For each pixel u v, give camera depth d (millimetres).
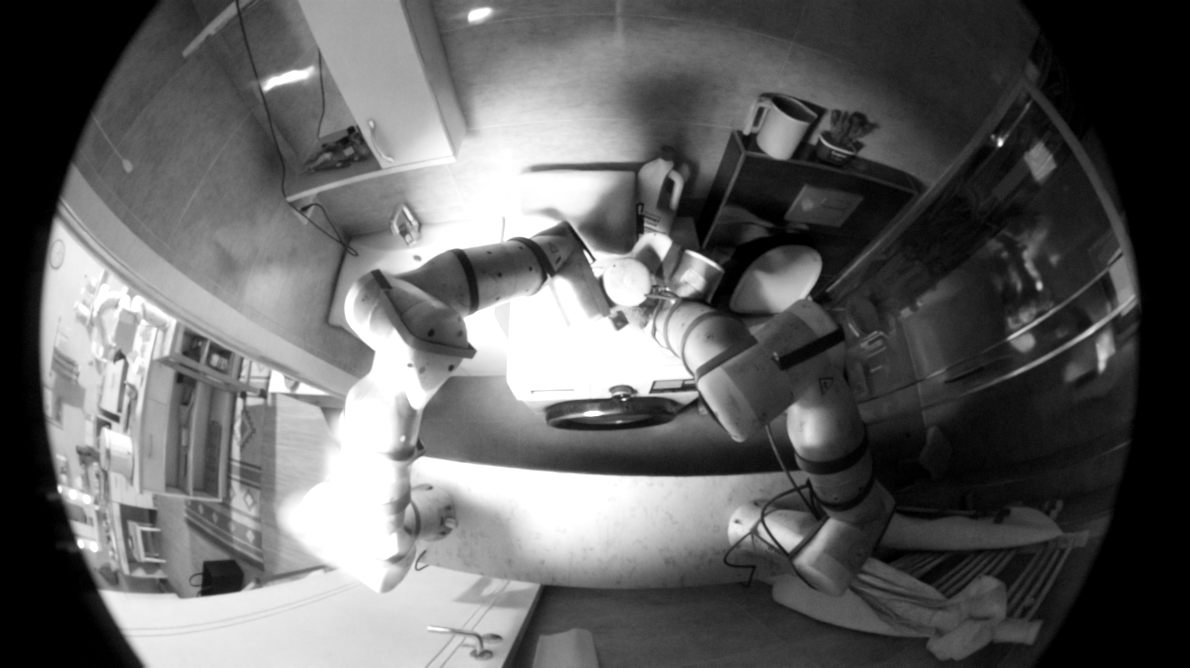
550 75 684
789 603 806
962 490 989
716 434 1735
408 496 436
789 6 446
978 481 938
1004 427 957
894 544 807
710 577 752
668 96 743
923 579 609
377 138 637
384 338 357
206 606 274
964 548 506
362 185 936
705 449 1709
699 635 783
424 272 454
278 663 262
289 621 435
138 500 996
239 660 194
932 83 473
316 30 335
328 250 1042
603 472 1675
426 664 464
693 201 1128
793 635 642
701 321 491
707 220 1124
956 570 449
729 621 840
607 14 535
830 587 387
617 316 912
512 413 1776
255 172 618
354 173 735
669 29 563
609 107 781
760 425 371
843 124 669
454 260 466
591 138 880
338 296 1070
